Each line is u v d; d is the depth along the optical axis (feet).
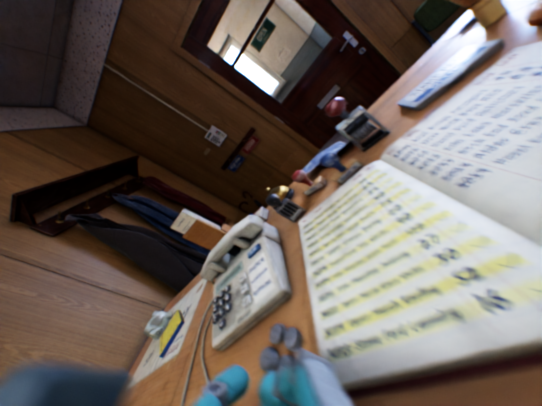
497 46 0.826
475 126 0.620
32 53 4.695
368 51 5.068
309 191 1.412
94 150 5.646
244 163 6.863
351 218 0.824
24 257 2.925
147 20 4.877
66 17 4.790
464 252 0.435
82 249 3.473
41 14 4.366
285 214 1.339
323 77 5.408
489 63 0.831
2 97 4.772
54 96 5.820
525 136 0.486
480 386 0.347
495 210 0.449
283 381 0.437
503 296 0.349
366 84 5.494
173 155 6.785
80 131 5.938
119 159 5.984
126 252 3.519
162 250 3.679
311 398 0.290
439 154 0.660
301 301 0.833
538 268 0.341
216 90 5.664
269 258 1.070
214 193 7.576
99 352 2.631
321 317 0.639
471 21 1.136
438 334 0.388
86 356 2.537
